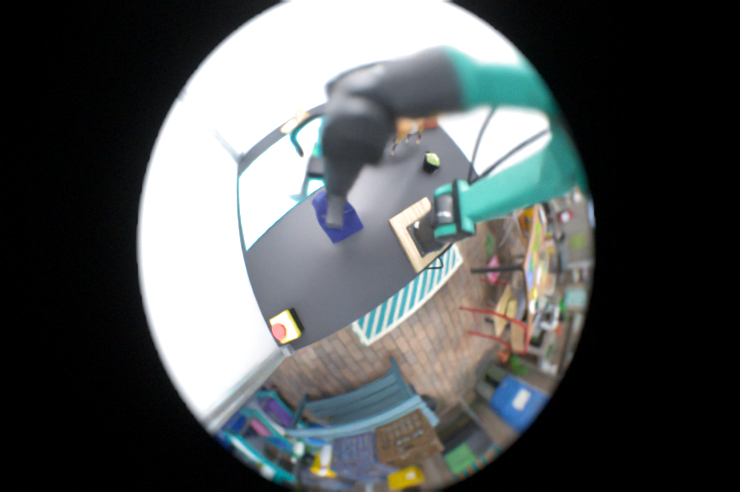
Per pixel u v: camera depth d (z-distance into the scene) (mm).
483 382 806
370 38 175
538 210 589
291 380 860
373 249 354
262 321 287
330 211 201
